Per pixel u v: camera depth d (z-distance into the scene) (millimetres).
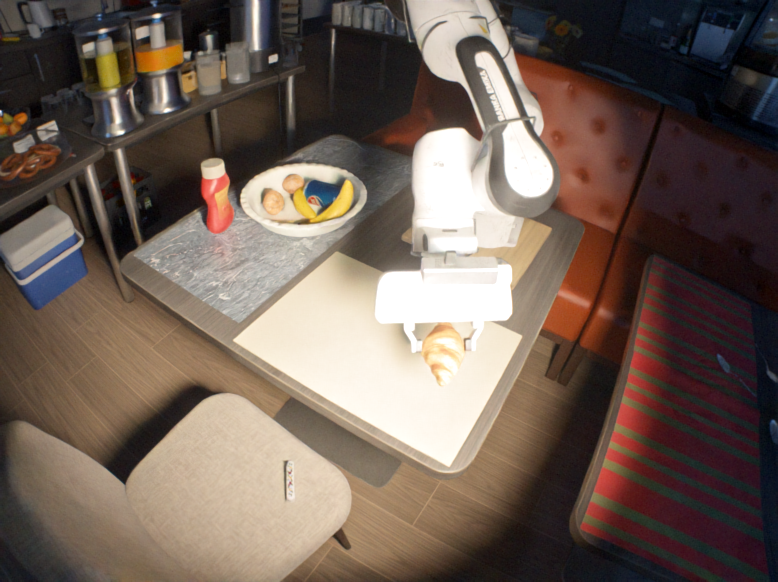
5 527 449
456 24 591
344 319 924
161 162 2908
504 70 563
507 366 867
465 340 688
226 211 1085
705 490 664
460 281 553
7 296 1874
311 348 863
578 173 1822
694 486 672
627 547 597
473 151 650
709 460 710
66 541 469
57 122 1670
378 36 3041
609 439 751
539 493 1427
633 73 3913
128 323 1839
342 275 1021
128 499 860
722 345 940
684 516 630
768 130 1996
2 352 1624
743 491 658
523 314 975
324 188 1159
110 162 2909
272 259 1047
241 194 1140
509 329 939
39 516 474
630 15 4015
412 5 620
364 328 911
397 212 1226
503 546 1287
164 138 3197
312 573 1193
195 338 1818
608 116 1662
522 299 1010
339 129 3396
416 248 661
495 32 795
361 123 3508
